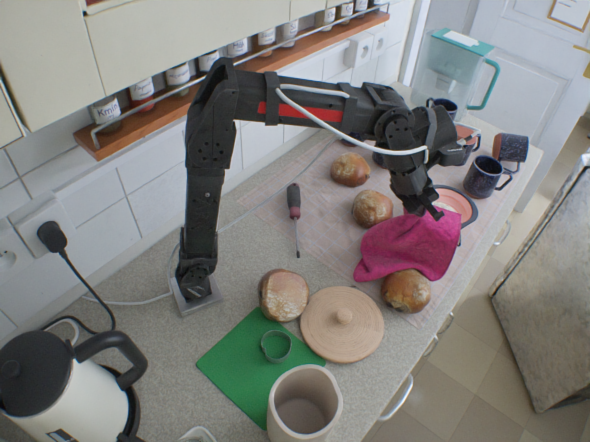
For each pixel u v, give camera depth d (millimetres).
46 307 700
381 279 822
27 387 416
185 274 672
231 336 717
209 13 277
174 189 831
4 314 628
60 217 589
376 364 696
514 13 1658
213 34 291
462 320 1763
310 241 882
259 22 321
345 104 492
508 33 1723
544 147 1925
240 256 844
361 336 715
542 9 1561
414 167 614
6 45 180
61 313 722
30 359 439
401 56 1388
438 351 1655
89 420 481
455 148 631
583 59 1560
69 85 223
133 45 244
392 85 1391
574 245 1253
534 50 1688
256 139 968
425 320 760
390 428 1428
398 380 677
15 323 655
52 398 416
